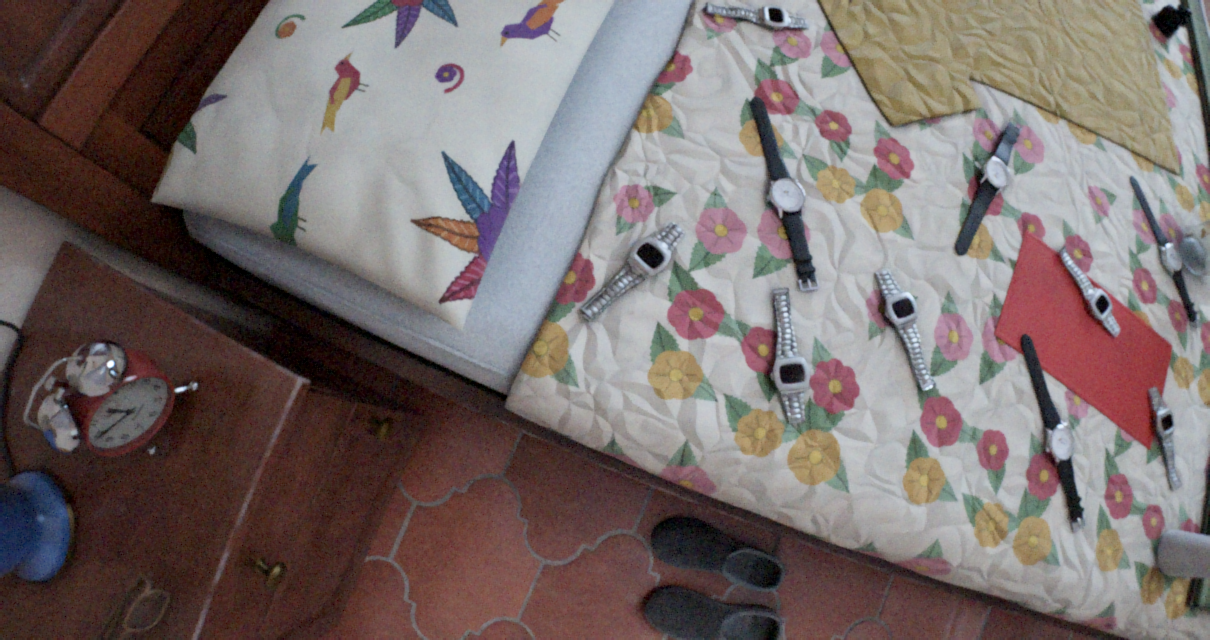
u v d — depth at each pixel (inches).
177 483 17.53
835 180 23.60
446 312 19.15
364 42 19.95
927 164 23.99
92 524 16.95
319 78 19.33
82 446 17.67
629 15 25.92
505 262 22.67
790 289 22.31
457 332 22.23
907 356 21.66
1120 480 20.38
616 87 24.86
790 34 25.61
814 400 21.24
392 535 40.03
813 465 20.50
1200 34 27.37
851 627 38.81
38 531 15.53
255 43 20.06
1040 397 21.21
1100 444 20.80
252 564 19.89
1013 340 21.91
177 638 16.11
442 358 22.96
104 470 17.49
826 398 21.26
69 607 16.05
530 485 41.25
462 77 19.68
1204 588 18.30
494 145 19.63
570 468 41.62
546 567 39.76
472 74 19.75
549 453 41.86
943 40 25.80
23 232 18.09
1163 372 21.64
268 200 18.99
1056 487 20.35
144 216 22.43
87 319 18.95
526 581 39.47
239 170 18.95
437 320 22.31
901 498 20.27
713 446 20.74
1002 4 26.89
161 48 19.94
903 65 25.20
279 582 20.19
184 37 20.86
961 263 22.79
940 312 22.21
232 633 19.61
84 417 13.80
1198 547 17.45
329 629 31.96
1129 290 22.74
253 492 17.73
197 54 22.27
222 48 23.26
